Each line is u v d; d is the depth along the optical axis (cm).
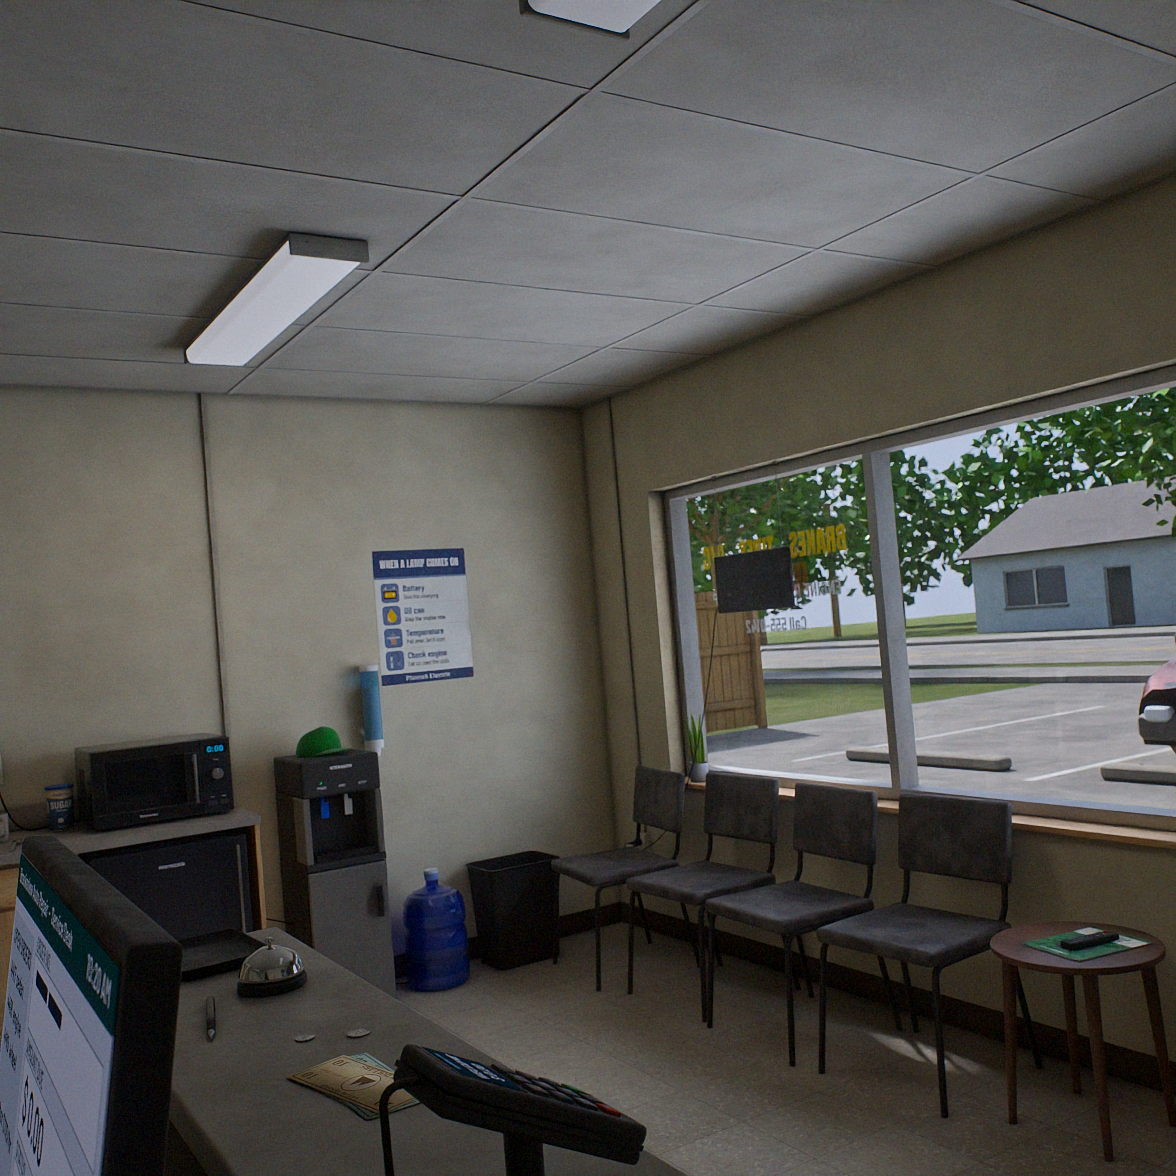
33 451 441.7
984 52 233.9
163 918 400.8
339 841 468.2
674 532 533.5
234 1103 106.8
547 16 195.6
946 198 317.7
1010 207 329.5
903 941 342.8
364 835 474.0
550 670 558.0
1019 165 297.5
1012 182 308.8
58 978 73.0
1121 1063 341.2
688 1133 329.6
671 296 391.7
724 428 482.3
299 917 460.2
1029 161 295.3
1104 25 226.9
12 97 219.9
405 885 510.6
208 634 472.2
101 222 285.4
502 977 494.0
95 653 448.6
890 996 394.6
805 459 454.8
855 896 400.3
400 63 219.1
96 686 448.0
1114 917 341.0
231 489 481.3
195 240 302.9
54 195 266.8
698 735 513.0
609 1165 88.5
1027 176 305.9
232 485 481.6
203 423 475.6
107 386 452.8
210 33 203.1
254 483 486.7
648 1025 420.5
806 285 391.8
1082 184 315.5
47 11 192.2
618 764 565.9
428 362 456.5
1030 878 365.3
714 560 497.4
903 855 387.9
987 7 216.0
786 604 459.8
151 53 208.1
